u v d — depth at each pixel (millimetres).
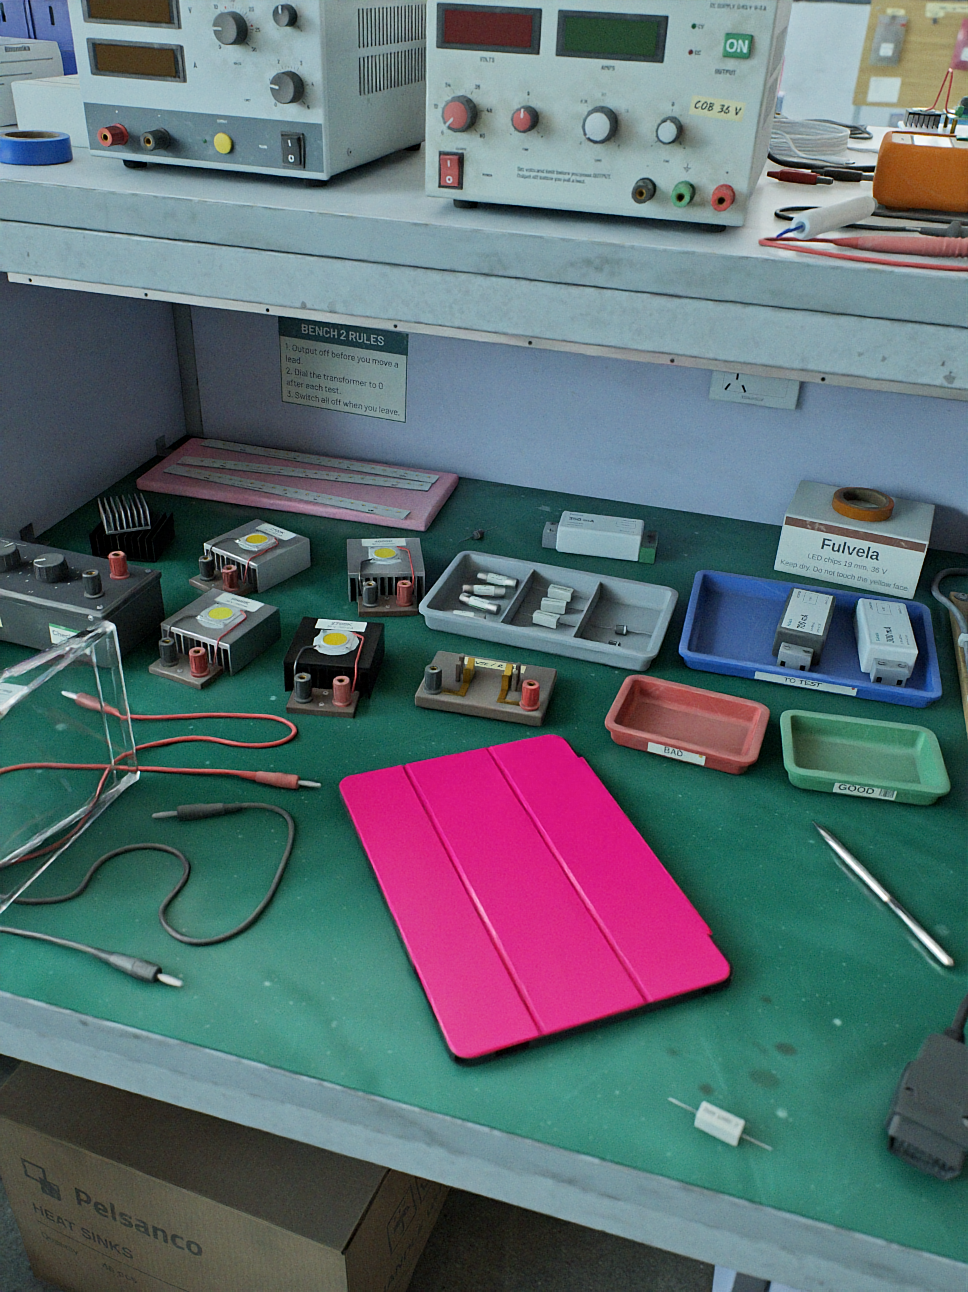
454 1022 588
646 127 713
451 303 769
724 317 723
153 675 874
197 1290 1103
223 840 716
